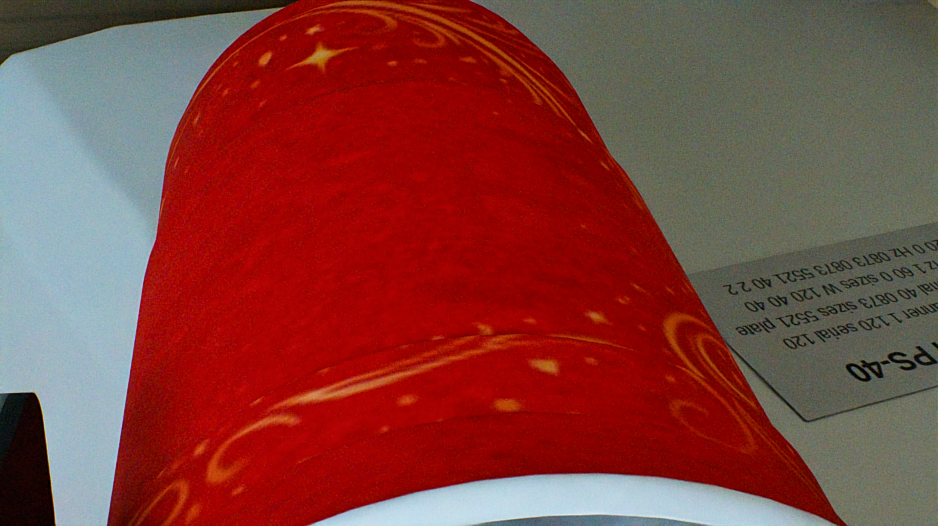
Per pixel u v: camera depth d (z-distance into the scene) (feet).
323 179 0.613
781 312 0.986
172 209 0.677
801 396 0.932
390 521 0.433
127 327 0.927
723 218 1.049
